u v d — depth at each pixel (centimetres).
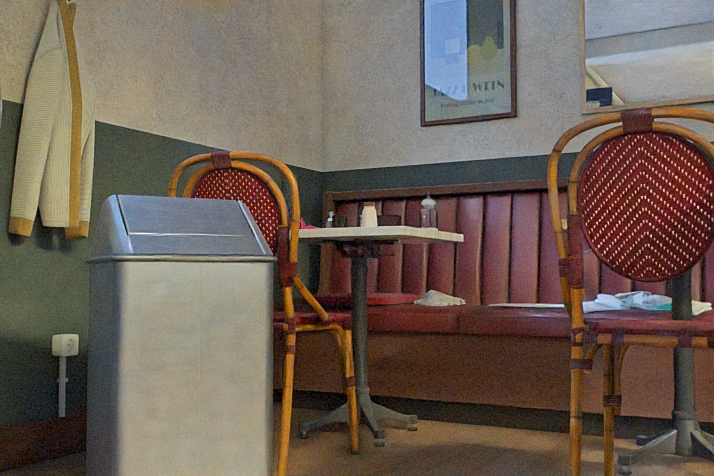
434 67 369.9
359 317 282.9
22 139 234.7
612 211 171.0
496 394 292.0
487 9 358.4
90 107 245.4
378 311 313.5
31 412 240.5
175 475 165.1
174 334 166.4
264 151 354.3
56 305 249.9
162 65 296.5
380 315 312.5
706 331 165.8
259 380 175.0
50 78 235.3
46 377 245.8
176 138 302.3
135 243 165.3
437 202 357.3
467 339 298.5
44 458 242.9
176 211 180.7
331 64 399.1
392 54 382.5
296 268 214.3
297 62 381.1
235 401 172.1
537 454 250.7
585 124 169.5
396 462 240.5
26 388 239.2
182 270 167.8
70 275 255.2
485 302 337.6
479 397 295.2
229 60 333.3
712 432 260.9
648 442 246.1
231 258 172.2
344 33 396.2
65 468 234.2
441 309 301.6
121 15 278.4
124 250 162.5
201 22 317.5
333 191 395.2
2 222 233.3
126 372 161.3
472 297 340.7
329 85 399.1
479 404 300.2
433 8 371.6
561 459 243.7
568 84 340.3
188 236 173.4
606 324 191.9
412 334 309.6
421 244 357.1
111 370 162.5
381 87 384.6
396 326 308.9
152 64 291.7
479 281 341.8
